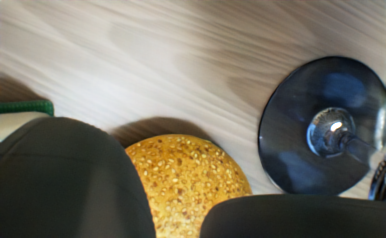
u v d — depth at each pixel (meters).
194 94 0.302
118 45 0.284
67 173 0.052
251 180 0.325
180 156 0.281
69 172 0.052
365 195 0.352
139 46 0.288
